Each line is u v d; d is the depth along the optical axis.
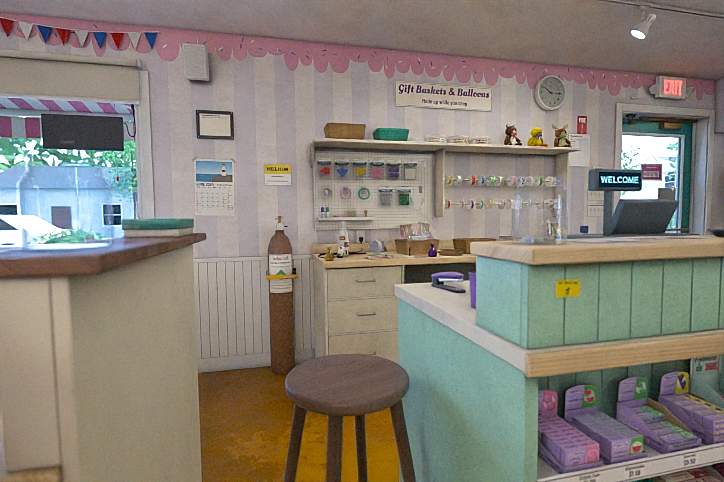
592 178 1.101
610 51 3.295
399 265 2.609
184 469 0.865
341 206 3.061
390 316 2.564
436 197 3.240
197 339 2.876
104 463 0.460
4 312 0.377
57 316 0.387
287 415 2.247
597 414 0.850
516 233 3.473
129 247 0.485
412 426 1.226
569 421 0.862
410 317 1.219
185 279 0.927
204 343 2.889
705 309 0.756
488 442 0.794
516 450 0.702
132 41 2.654
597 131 3.618
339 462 0.874
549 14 2.775
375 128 3.114
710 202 3.974
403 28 2.852
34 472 0.386
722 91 3.865
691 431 0.845
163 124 2.748
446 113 3.251
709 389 0.907
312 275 3.053
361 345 2.527
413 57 3.156
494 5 2.652
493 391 0.771
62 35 2.561
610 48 3.249
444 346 0.984
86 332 0.424
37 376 0.386
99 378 0.452
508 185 3.351
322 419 2.197
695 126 4.025
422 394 1.137
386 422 2.156
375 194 3.121
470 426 0.865
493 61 3.327
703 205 3.979
